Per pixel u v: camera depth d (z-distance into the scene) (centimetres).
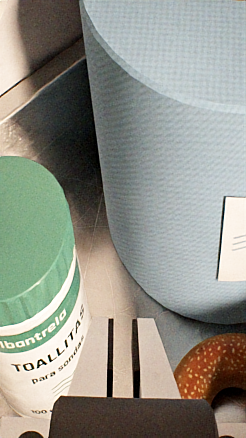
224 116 32.7
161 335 49.6
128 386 47.9
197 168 36.3
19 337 36.3
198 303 47.7
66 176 57.0
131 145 38.7
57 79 49.1
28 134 50.3
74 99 51.7
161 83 33.2
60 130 52.8
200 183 37.2
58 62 49.9
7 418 14.5
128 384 48.0
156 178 39.0
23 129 49.6
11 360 38.5
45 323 36.5
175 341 49.3
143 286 50.9
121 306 51.0
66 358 41.0
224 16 35.4
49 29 48.7
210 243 41.4
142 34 35.0
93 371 20.3
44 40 49.0
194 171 36.6
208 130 33.8
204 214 39.3
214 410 46.5
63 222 35.1
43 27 48.2
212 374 44.5
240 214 38.4
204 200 38.3
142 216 43.3
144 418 11.5
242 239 40.4
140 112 35.6
